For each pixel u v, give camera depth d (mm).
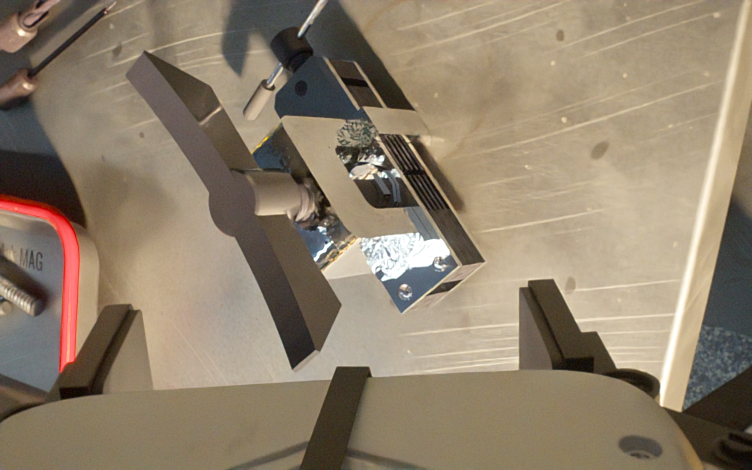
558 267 361
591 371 174
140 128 479
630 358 347
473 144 377
